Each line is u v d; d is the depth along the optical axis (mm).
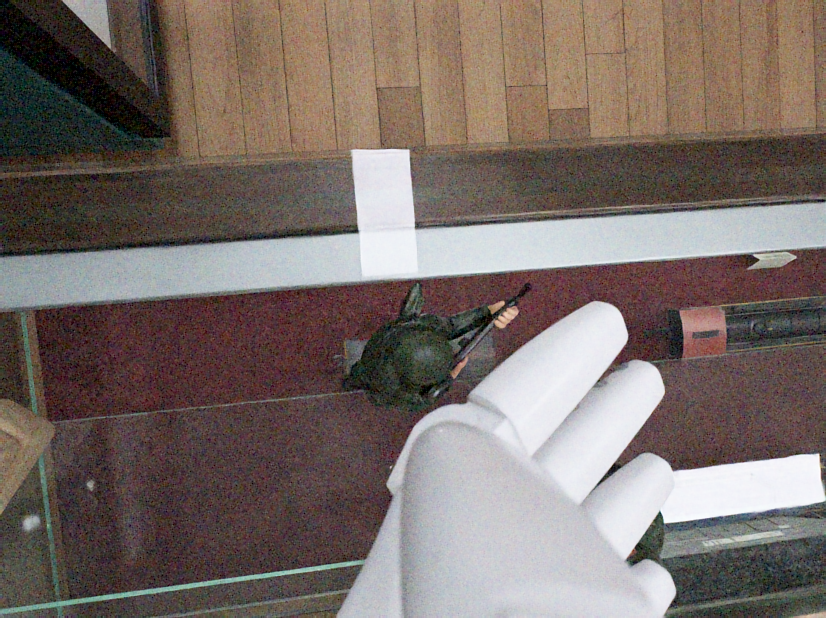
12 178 217
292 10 1120
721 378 956
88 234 222
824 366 980
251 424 861
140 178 223
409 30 1152
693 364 948
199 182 226
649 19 1215
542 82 1194
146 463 844
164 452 847
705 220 263
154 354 837
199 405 849
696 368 950
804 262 964
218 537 864
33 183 218
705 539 670
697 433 957
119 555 847
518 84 1187
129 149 1055
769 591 669
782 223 268
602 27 1203
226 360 851
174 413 845
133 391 836
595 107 1211
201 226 227
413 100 1161
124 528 846
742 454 970
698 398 953
